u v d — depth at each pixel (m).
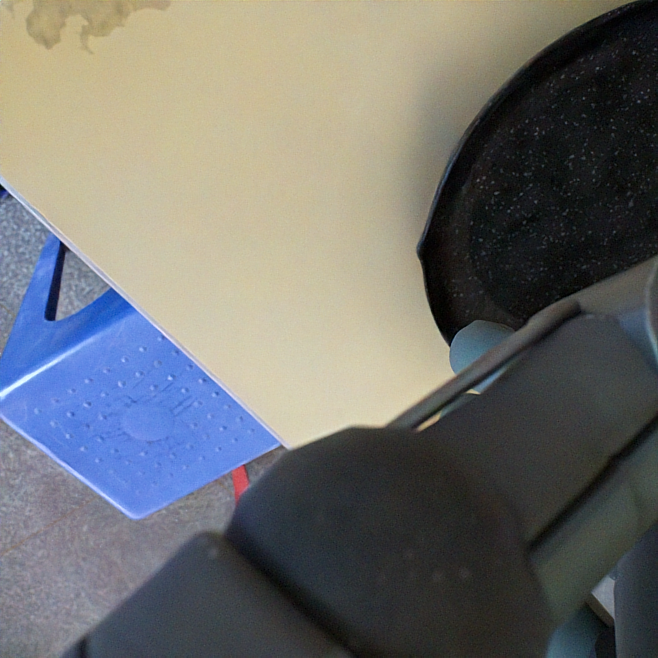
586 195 0.308
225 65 0.258
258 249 0.307
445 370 0.367
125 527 1.447
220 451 0.735
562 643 0.106
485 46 0.268
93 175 0.277
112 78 0.256
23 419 0.668
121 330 0.622
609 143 0.293
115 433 0.699
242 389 0.355
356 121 0.278
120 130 0.267
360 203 0.300
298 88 0.267
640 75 0.276
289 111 0.272
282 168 0.286
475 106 0.282
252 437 0.729
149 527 1.458
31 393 0.650
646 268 0.057
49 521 1.404
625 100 0.282
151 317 0.321
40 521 1.401
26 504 1.366
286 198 0.294
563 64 0.261
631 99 0.282
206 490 1.415
